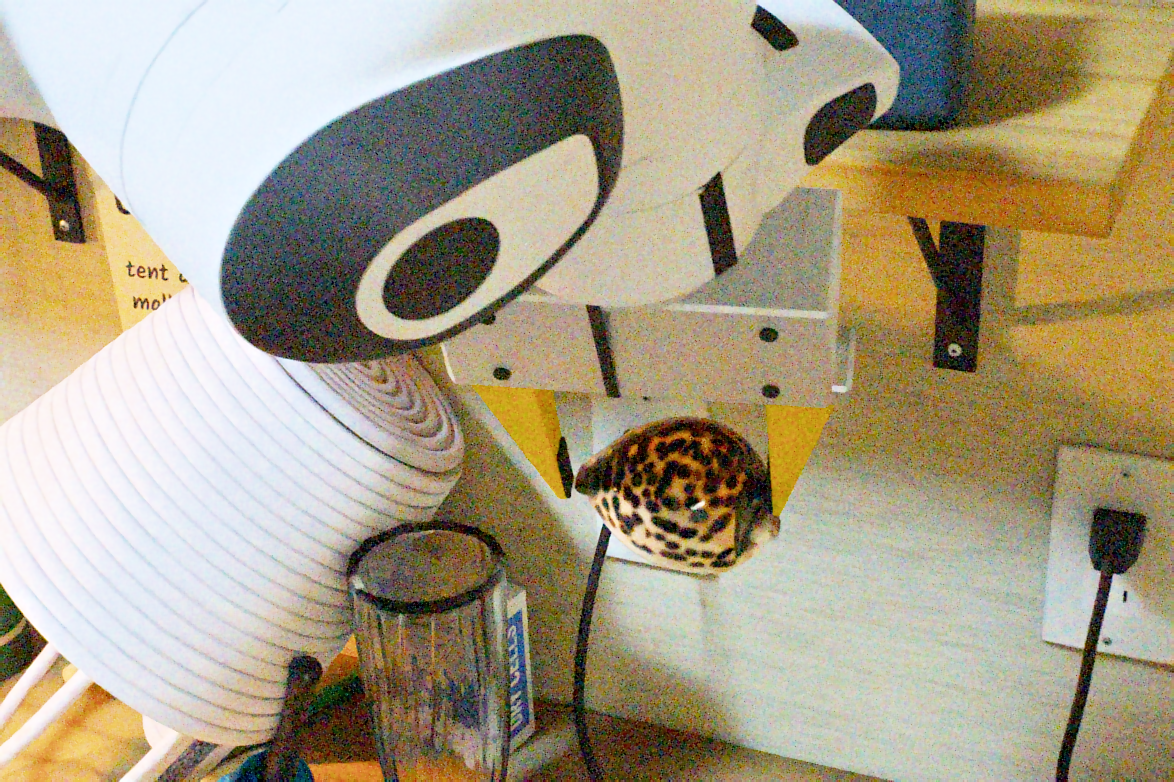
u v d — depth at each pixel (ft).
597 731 3.667
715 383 1.985
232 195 1.347
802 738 3.550
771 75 1.763
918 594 3.297
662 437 2.339
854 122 1.825
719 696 3.588
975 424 3.102
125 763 3.640
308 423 2.988
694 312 1.872
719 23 1.505
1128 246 2.859
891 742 3.466
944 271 2.798
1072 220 2.047
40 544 3.026
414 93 1.347
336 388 3.025
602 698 3.716
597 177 1.478
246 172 1.340
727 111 1.627
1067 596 3.144
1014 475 3.114
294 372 2.989
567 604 3.645
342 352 1.455
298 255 1.356
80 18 1.453
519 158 1.378
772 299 1.861
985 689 3.327
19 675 3.925
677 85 1.524
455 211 1.380
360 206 1.341
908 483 3.206
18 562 3.028
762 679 3.527
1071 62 2.414
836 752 3.530
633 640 3.616
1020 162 2.091
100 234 3.725
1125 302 2.900
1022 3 2.675
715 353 1.933
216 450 2.988
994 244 2.948
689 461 2.301
